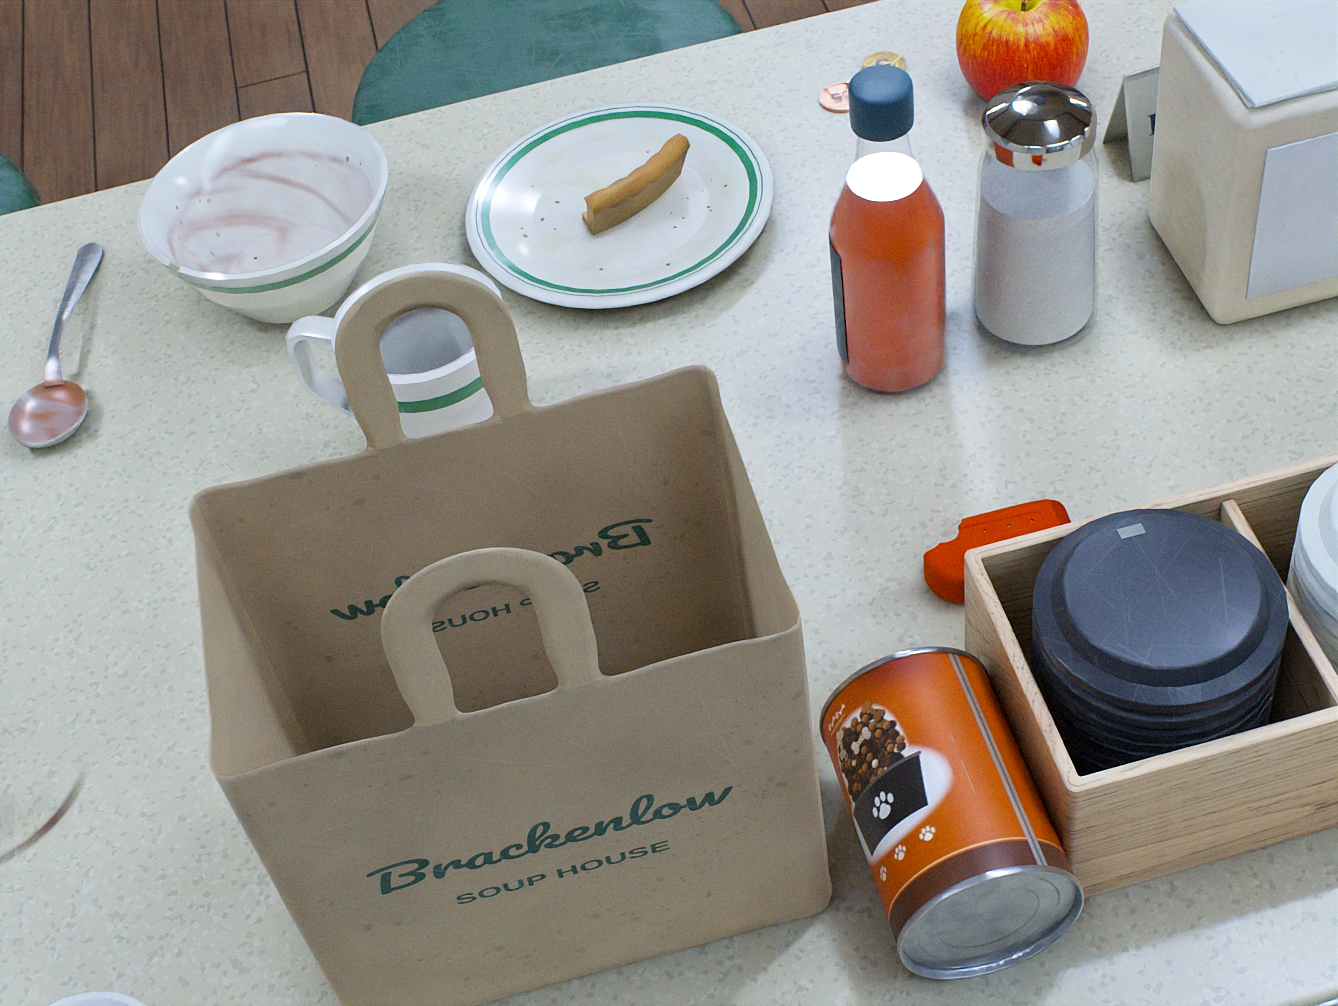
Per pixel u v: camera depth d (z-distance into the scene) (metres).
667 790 0.694
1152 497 0.907
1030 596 0.816
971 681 0.772
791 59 1.166
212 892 0.827
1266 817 0.759
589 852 0.712
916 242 0.897
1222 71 0.896
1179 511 0.771
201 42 2.910
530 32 1.636
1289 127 0.880
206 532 0.729
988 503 0.917
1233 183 0.903
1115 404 0.949
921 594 0.886
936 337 0.950
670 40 1.605
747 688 0.660
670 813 0.706
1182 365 0.960
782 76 1.156
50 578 0.960
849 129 1.115
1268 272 0.945
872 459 0.945
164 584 0.948
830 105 1.129
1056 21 1.063
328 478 0.727
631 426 0.743
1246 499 0.801
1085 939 0.762
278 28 2.908
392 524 0.753
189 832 0.849
